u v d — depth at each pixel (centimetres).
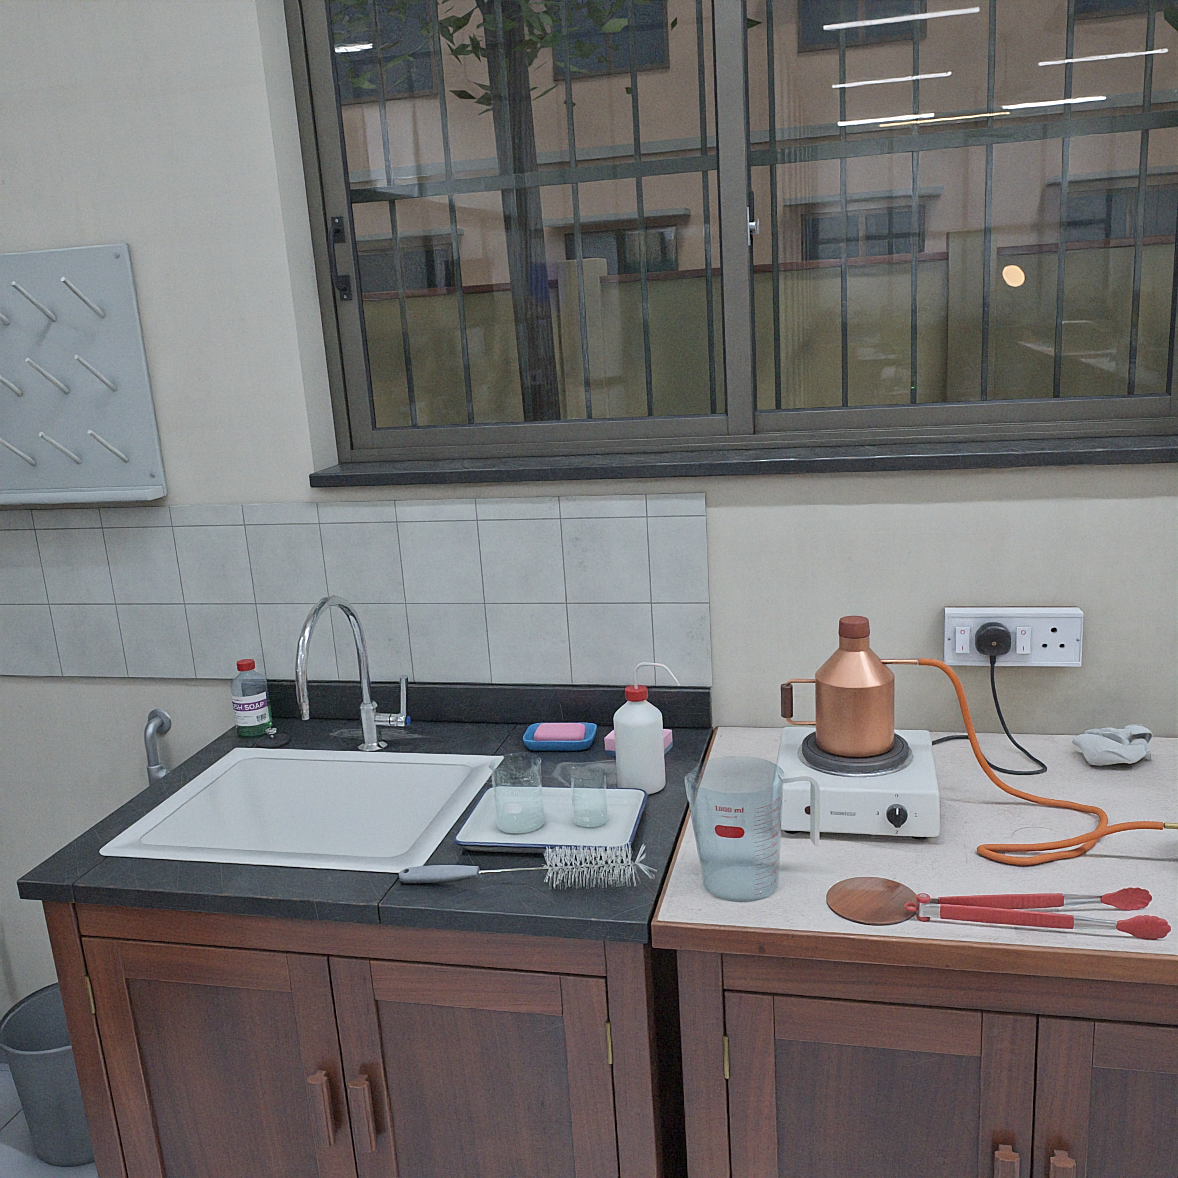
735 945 135.4
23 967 250.9
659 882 146.6
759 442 194.0
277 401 201.7
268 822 199.5
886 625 187.0
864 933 132.0
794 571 188.2
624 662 198.6
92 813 235.3
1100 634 179.5
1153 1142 133.3
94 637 223.0
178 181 195.4
